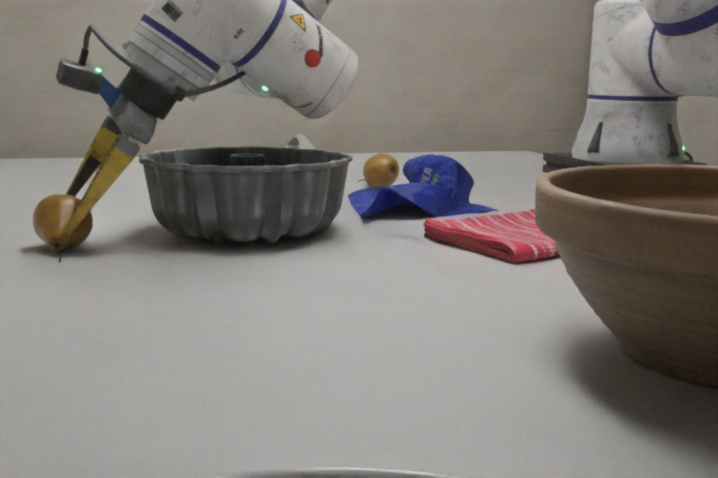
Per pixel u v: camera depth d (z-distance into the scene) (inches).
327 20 77.15
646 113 54.35
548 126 86.18
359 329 25.05
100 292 28.65
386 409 19.24
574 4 84.01
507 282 30.82
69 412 18.81
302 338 24.15
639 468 16.58
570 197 20.27
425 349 23.37
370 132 80.75
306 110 36.99
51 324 25.09
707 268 17.65
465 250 36.10
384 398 19.88
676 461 16.90
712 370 20.23
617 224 18.90
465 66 82.08
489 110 83.87
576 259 21.28
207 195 34.36
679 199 27.25
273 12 34.08
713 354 19.65
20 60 70.39
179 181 34.70
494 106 83.93
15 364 21.74
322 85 35.87
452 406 19.47
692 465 16.74
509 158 73.23
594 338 24.55
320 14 41.29
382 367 21.92
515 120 84.94
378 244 37.05
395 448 17.28
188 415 18.75
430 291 29.42
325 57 35.58
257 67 35.05
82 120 72.87
